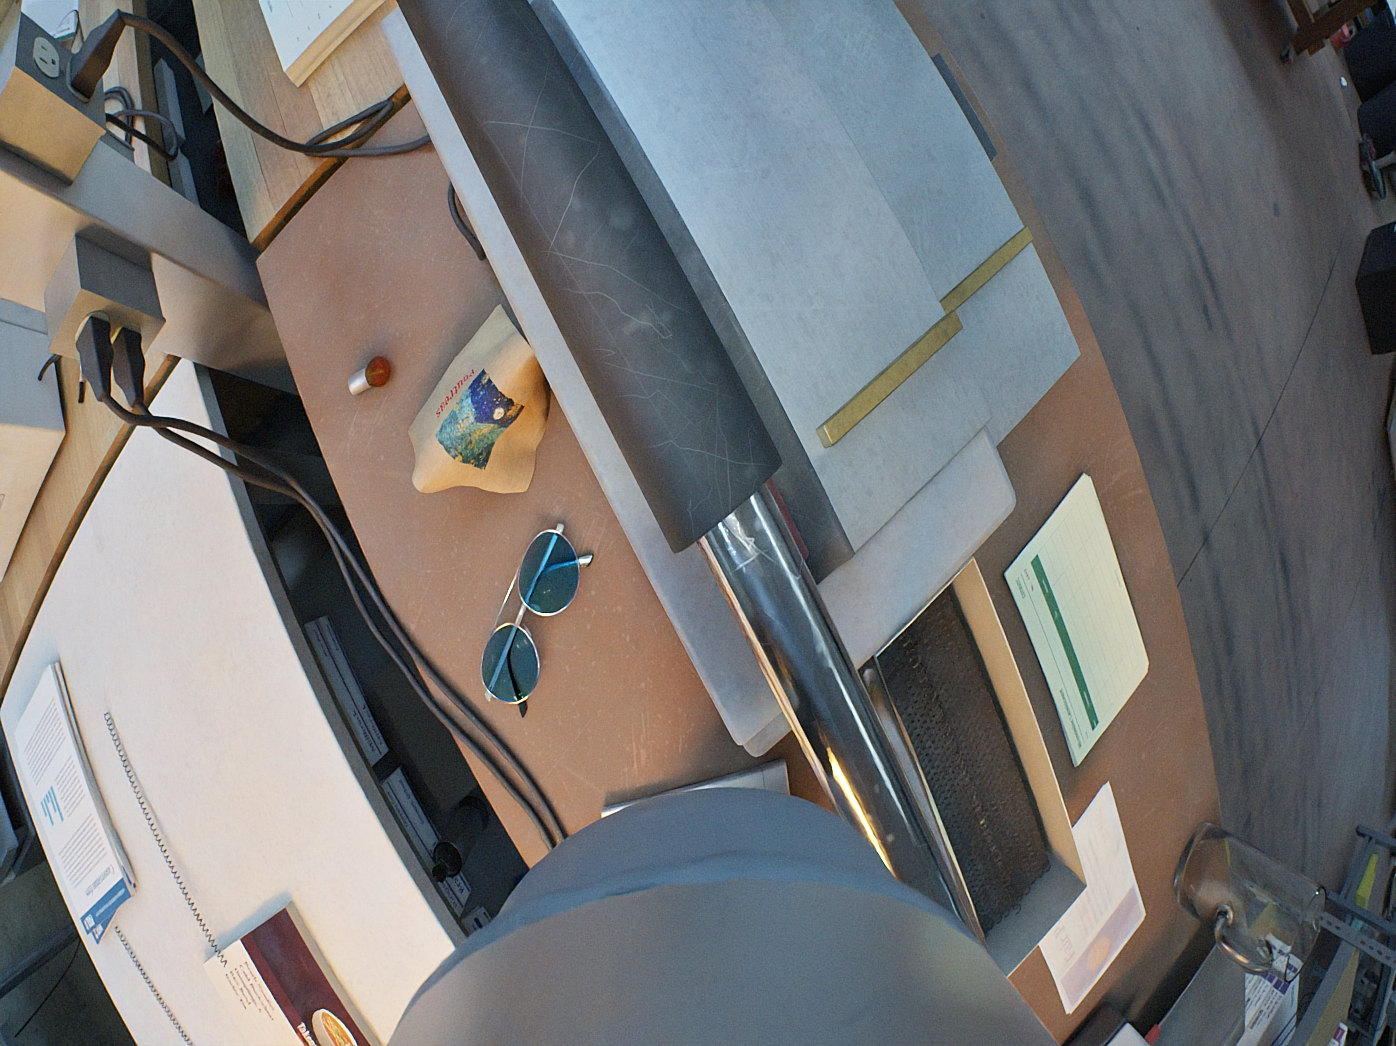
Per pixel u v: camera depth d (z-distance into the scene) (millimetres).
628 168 319
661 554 273
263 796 503
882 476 322
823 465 321
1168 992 559
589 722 520
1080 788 545
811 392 320
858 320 322
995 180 461
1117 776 548
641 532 272
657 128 316
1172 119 1510
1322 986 617
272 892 502
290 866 504
